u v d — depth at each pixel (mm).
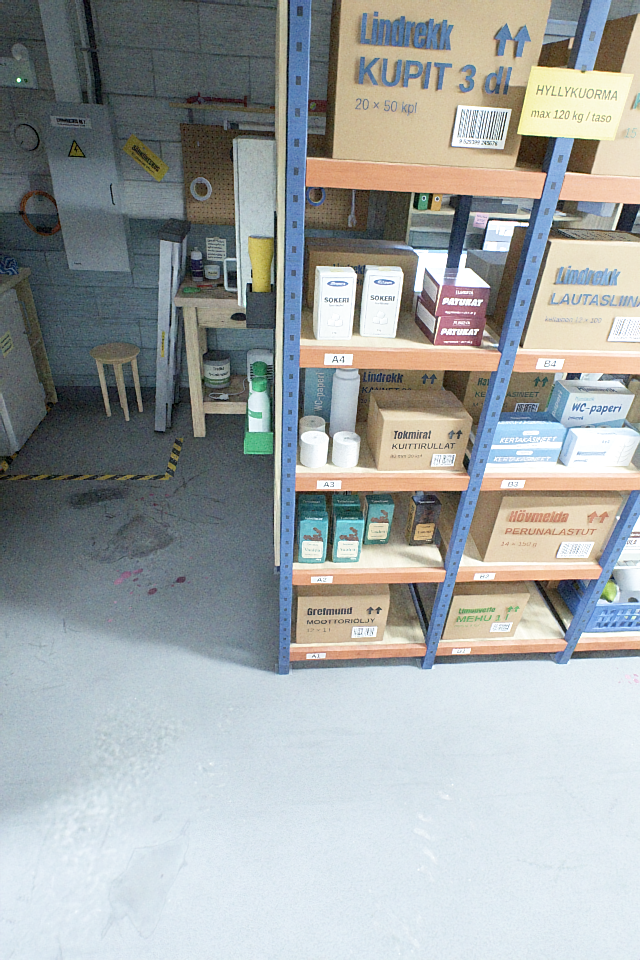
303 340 1362
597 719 1942
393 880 1494
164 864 1496
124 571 2430
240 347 3671
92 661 2028
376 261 1533
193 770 1714
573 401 1646
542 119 1083
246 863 1509
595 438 1603
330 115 1161
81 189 2952
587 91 1063
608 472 1641
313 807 1641
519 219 3357
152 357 3660
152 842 1539
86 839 1537
